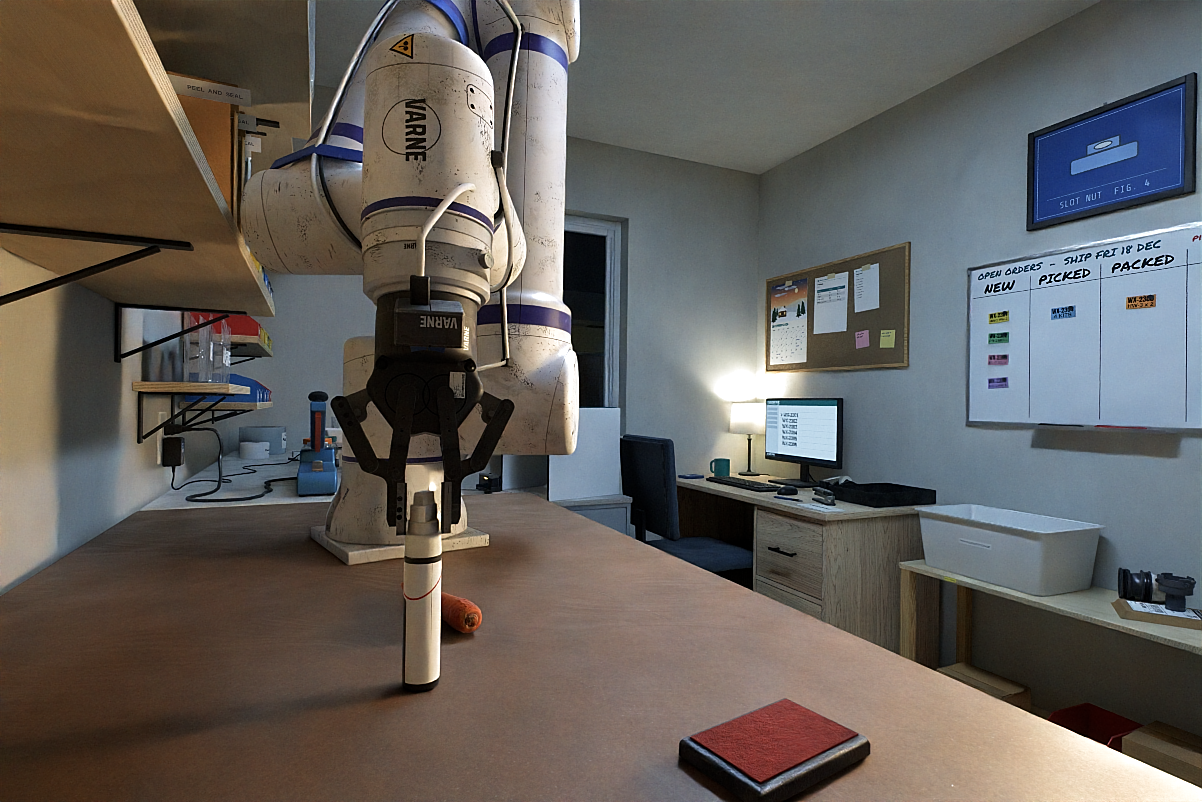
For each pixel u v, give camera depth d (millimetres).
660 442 2593
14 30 278
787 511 2404
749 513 3473
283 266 606
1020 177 2255
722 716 427
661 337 3332
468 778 353
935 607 2470
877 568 2340
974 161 2413
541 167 910
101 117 363
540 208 904
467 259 455
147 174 454
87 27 274
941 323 2531
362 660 510
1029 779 360
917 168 2643
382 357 459
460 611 563
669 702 446
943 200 2531
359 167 624
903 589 2261
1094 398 2020
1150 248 1890
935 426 2549
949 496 2489
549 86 927
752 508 3450
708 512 3406
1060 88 2138
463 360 466
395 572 772
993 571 2002
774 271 3461
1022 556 1913
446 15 878
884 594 2355
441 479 904
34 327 777
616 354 3322
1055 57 2154
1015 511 2217
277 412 2581
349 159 606
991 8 2076
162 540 928
